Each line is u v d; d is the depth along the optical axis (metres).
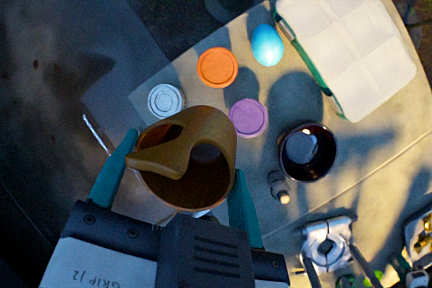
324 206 0.504
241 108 0.409
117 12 1.138
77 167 1.409
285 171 0.403
